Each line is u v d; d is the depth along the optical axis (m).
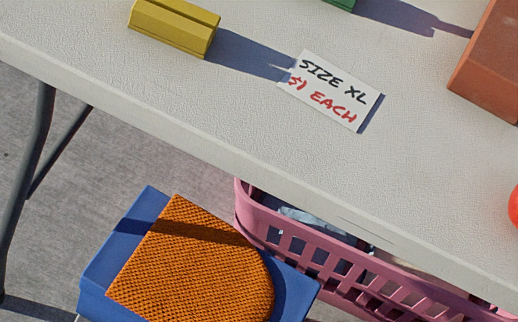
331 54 1.134
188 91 1.050
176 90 1.047
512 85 1.100
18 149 1.838
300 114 1.070
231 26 1.120
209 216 1.561
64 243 1.750
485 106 1.137
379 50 1.157
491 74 1.102
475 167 1.090
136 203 1.549
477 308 1.598
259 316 1.481
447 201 1.052
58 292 1.694
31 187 1.521
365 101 1.102
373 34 1.170
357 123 1.080
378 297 1.709
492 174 1.090
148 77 1.047
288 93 1.083
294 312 1.509
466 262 1.013
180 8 1.071
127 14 1.091
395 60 1.154
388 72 1.140
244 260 1.529
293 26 1.144
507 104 1.121
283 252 1.708
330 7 1.178
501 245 1.036
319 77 1.106
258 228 1.670
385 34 1.175
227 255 1.527
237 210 1.687
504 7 1.168
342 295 1.757
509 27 1.150
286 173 1.021
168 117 1.025
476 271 1.013
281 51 1.117
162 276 1.477
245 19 1.132
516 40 1.140
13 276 1.690
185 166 1.911
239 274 1.513
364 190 1.033
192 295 1.472
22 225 1.750
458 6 1.237
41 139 1.425
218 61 1.085
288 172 1.021
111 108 1.048
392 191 1.041
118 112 1.049
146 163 1.892
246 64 1.092
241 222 1.691
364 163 1.053
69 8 1.075
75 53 1.041
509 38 1.139
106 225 1.792
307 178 1.023
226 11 1.131
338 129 1.072
